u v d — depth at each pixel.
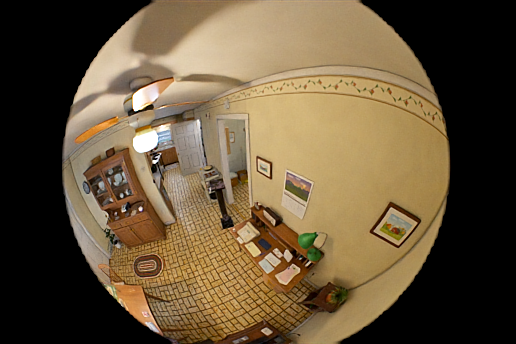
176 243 1.724
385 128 0.337
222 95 1.593
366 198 0.507
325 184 0.751
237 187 3.570
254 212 1.440
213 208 2.752
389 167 0.360
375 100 0.332
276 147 1.054
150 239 1.493
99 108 0.224
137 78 0.293
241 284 1.201
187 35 0.179
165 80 0.193
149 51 0.160
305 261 0.883
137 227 1.280
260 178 1.406
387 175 0.376
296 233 1.120
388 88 0.234
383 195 0.405
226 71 0.655
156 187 1.779
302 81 0.644
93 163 0.589
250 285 1.190
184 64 0.400
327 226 0.793
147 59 0.200
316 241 0.916
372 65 0.217
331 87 0.512
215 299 0.904
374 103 0.344
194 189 3.436
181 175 4.224
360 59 0.231
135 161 1.385
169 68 0.379
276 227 1.218
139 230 1.312
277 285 0.818
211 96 1.701
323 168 0.737
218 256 1.642
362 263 0.489
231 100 1.444
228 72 0.682
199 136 4.072
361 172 0.518
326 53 0.309
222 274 1.336
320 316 0.408
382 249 0.359
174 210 2.550
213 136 2.437
